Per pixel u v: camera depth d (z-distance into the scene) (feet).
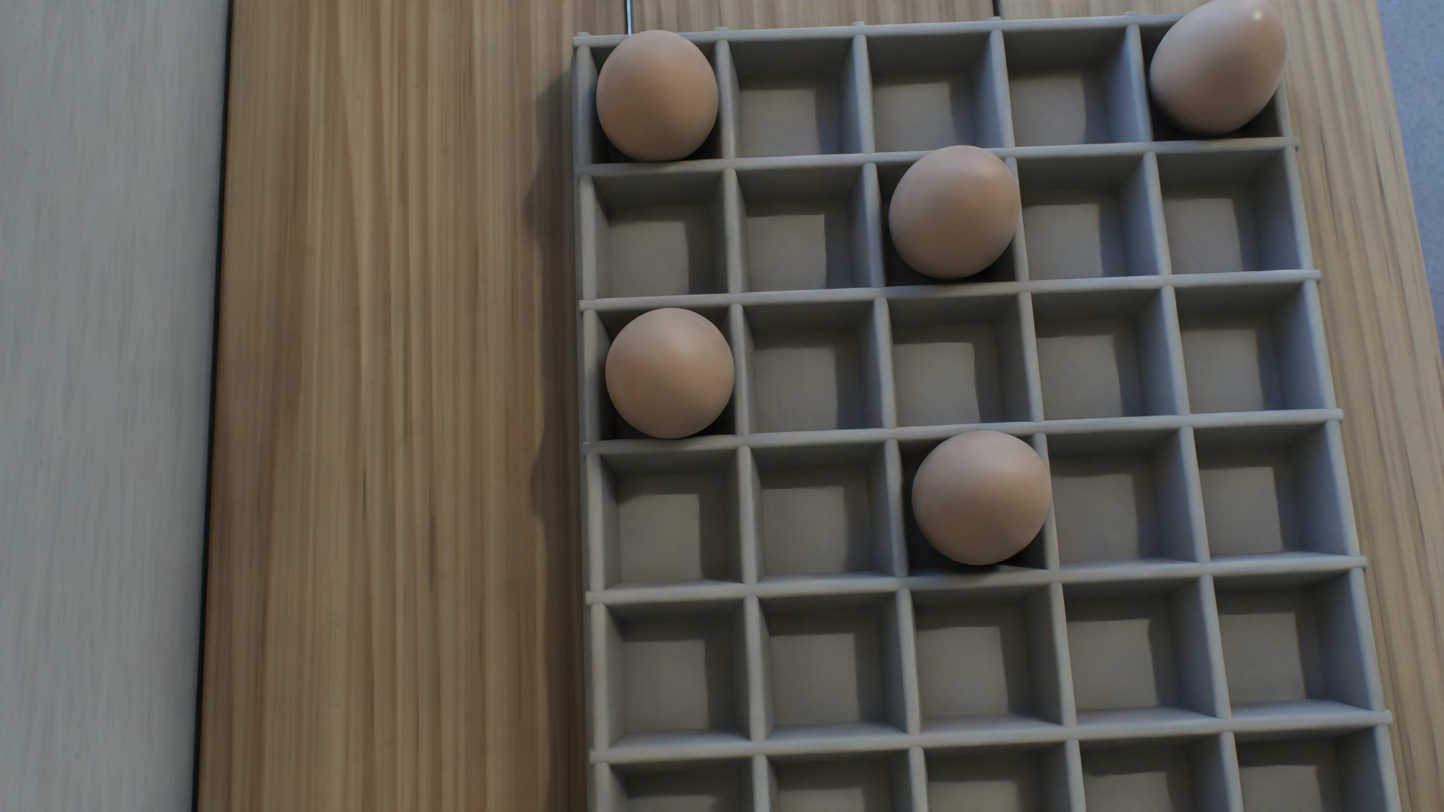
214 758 1.323
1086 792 1.310
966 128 1.477
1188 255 1.444
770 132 1.473
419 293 1.440
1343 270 1.459
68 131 1.129
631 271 1.433
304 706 1.336
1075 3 1.533
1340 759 1.313
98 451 1.159
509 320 1.433
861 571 1.353
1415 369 1.433
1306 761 1.319
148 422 1.267
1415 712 1.347
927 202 1.293
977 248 1.310
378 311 1.434
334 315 1.433
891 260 1.439
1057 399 1.404
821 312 1.381
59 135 1.112
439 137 1.483
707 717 1.323
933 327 1.421
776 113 1.478
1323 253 1.463
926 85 1.488
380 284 1.442
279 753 1.324
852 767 1.313
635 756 1.250
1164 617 1.351
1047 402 1.403
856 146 1.419
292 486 1.388
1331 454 1.329
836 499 1.376
